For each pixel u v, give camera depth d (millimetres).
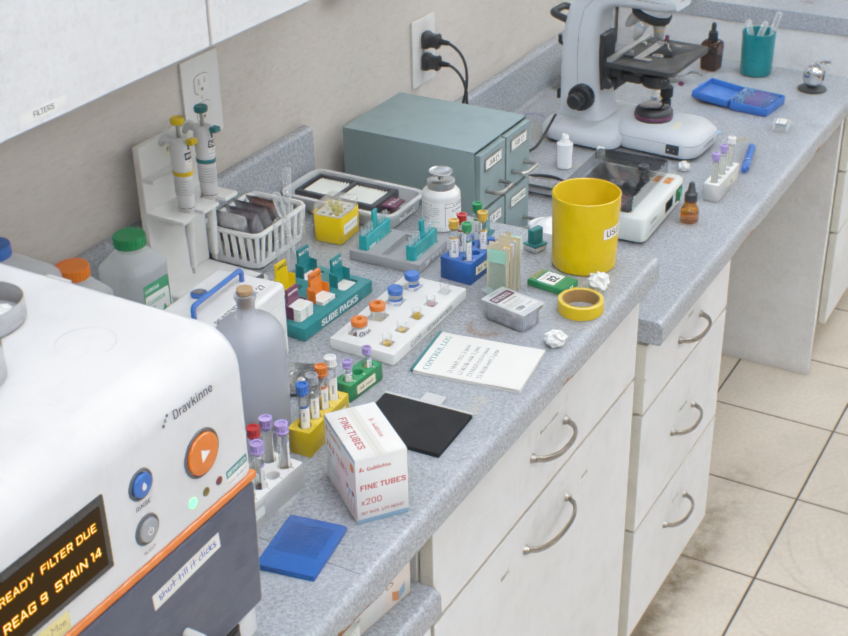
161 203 1891
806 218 3253
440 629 1662
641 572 2427
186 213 1864
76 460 1002
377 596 1424
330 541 1439
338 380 1688
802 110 2900
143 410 1059
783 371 3456
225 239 2000
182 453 1107
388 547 1440
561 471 1922
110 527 1045
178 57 1425
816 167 3184
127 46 1352
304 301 1844
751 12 3168
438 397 1684
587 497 2053
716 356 2544
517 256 1918
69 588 1014
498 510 1742
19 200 1721
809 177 3204
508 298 1852
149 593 1112
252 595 1264
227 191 1927
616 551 2256
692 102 2954
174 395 1087
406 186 2190
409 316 1842
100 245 1861
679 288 2208
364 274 1989
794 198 3246
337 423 1494
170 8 1396
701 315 2369
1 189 1690
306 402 1690
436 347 1793
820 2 3180
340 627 1364
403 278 1939
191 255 1904
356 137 2278
